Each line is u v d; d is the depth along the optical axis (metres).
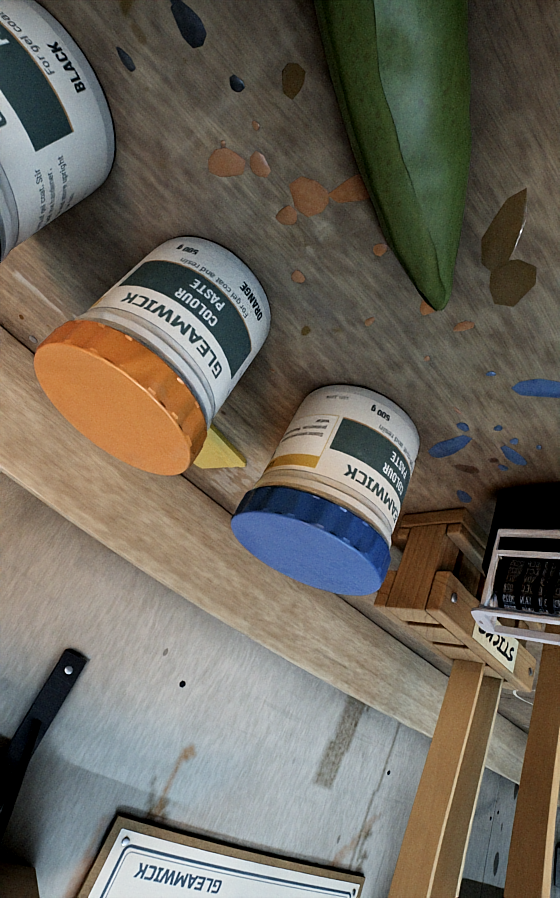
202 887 0.398
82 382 0.166
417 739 0.654
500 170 0.122
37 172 0.138
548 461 0.211
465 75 0.092
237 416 0.306
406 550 0.289
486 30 0.097
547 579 0.193
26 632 0.359
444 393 0.208
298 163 0.147
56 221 0.220
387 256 0.164
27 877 0.303
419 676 0.606
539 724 0.207
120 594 0.420
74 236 0.224
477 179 0.127
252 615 0.453
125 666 0.408
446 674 0.647
